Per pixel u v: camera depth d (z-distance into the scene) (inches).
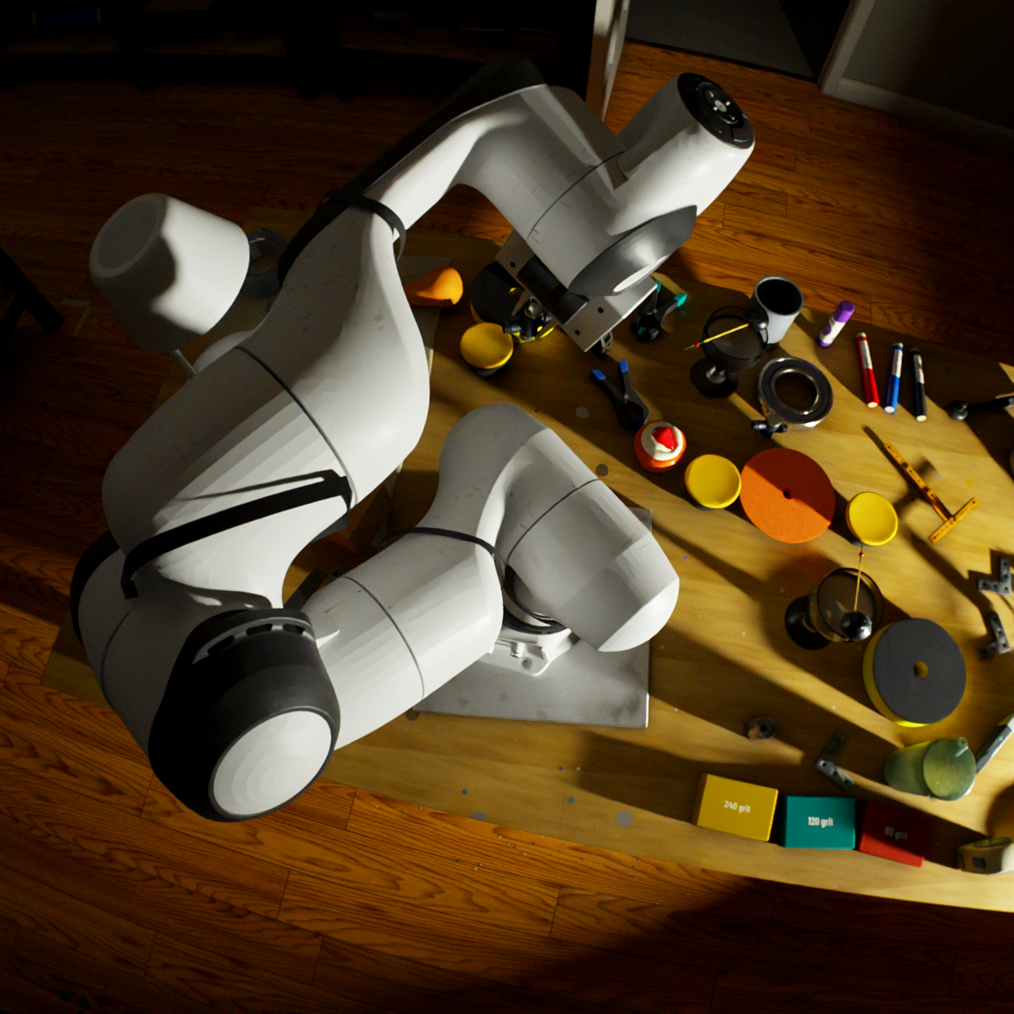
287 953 59.14
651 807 33.15
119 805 63.52
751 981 58.27
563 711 34.42
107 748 65.47
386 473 14.83
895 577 37.26
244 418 12.38
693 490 36.86
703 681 35.33
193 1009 56.88
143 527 11.93
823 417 39.69
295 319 13.38
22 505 74.74
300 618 13.61
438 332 42.64
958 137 98.11
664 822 32.89
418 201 16.05
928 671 34.19
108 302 29.01
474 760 33.96
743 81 100.63
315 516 13.66
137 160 94.38
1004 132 95.05
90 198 91.82
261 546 13.08
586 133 16.41
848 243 88.65
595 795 33.37
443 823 63.70
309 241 14.35
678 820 32.92
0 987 56.39
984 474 39.56
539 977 58.72
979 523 38.42
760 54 103.56
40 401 79.64
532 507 21.92
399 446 14.41
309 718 13.16
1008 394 41.64
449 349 42.20
